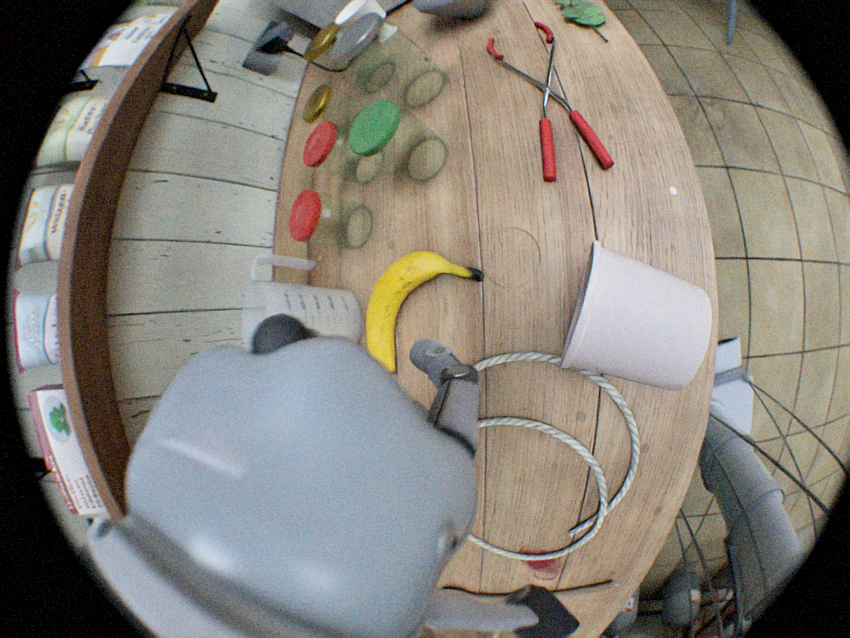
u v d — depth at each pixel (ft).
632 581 0.565
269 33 0.824
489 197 0.906
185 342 0.951
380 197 1.193
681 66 1.811
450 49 0.940
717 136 1.850
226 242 1.149
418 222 1.078
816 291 0.998
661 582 2.104
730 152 1.777
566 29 0.631
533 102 0.777
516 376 0.885
